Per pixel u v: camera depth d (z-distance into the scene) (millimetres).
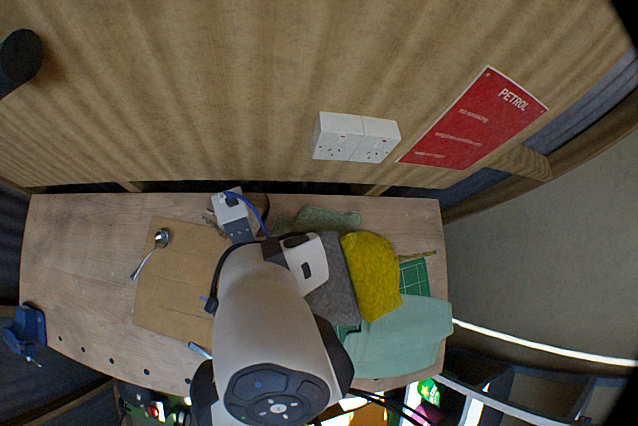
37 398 354
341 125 266
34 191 580
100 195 546
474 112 217
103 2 97
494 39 107
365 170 435
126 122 272
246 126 306
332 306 416
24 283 436
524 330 393
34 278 449
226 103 258
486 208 688
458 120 242
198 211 543
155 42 157
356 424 426
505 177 589
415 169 414
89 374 817
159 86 216
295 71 209
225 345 124
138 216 533
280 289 170
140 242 514
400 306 482
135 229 523
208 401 154
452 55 149
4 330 269
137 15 123
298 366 105
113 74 182
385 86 216
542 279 373
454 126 257
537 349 296
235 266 214
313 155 323
